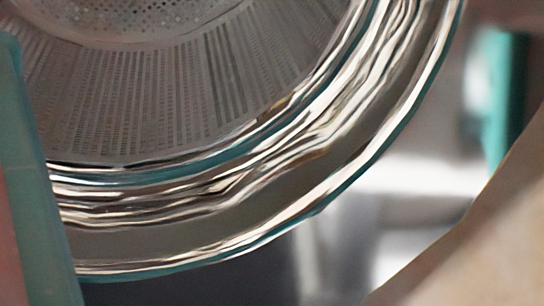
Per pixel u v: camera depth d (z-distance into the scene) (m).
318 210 0.116
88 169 0.129
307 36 0.141
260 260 0.117
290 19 0.156
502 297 0.213
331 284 0.118
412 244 0.118
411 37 0.119
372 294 0.211
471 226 0.209
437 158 0.115
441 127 0.115
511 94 0.114
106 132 0.142
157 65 0.177
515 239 0.210
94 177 0.129
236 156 0.130
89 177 0.129
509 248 0.211
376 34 0.127
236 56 0.161
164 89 0.161
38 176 0.052
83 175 0.129
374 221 0.117
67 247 0.051
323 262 0.117
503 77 0.114
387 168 0.115
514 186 0.208
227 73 0.156
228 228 0.119
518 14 0.112
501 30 0.113
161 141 0.137
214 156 0.130
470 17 0.112
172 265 0.116
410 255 0.118
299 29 0.148
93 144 0.137
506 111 0.115
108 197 0.129
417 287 0.211
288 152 0.126
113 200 0.129
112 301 0.116
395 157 0.115
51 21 0.192
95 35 0.193
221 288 0.117
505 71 0.114
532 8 0.112
